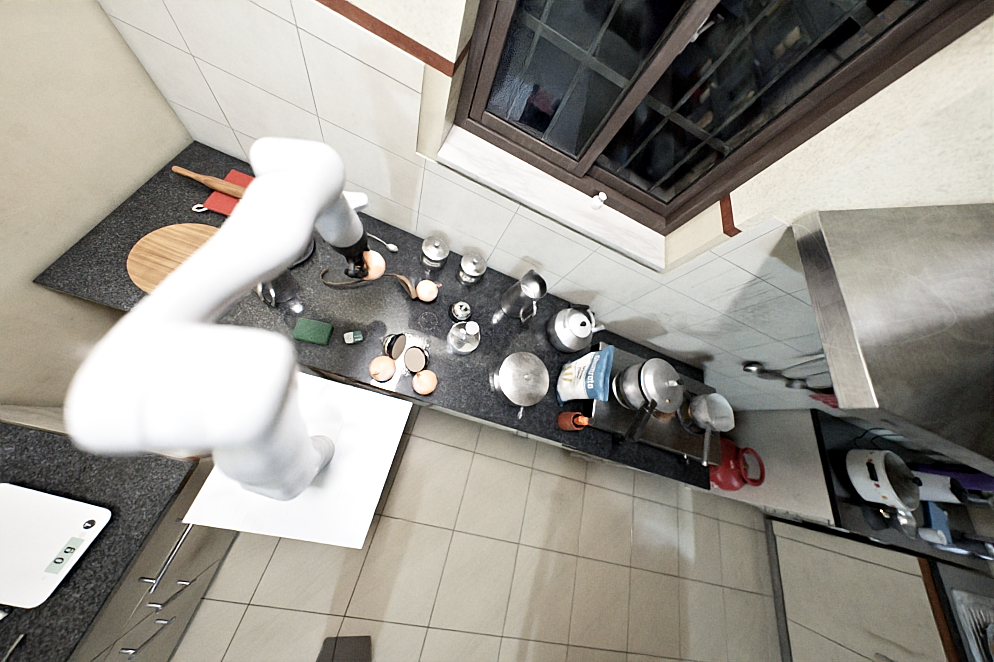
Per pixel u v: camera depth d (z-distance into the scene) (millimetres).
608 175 904
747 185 775
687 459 1256
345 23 572
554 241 973
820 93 620
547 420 1067
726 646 1877
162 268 792
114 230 813
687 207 911
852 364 517
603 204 956
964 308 502
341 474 783
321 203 369
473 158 823
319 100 731
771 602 2099
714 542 2104
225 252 257
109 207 819
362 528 760
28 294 727
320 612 1297
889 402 474
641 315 1244
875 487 1423
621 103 705
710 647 1840
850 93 585
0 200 628
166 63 745
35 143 645
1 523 576
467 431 1773
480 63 691
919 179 571
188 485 767
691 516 2112
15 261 684
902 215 606
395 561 1446
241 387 198
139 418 177
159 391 180
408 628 1379
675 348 1434
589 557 1771
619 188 934
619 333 1440
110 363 175
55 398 872
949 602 1490
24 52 585
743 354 1322
